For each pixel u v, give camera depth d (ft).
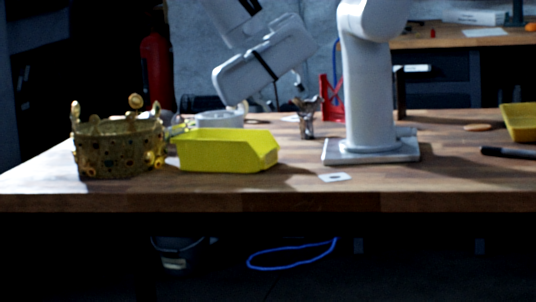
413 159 6.900
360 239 13.783
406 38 13.193
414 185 6.333
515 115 7.991
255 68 6.461
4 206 6.847
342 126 8.175
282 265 13.670
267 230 6.627
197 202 6.534
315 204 6.363
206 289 12.982
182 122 7.242
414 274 13.007
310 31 15.751
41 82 22.010
